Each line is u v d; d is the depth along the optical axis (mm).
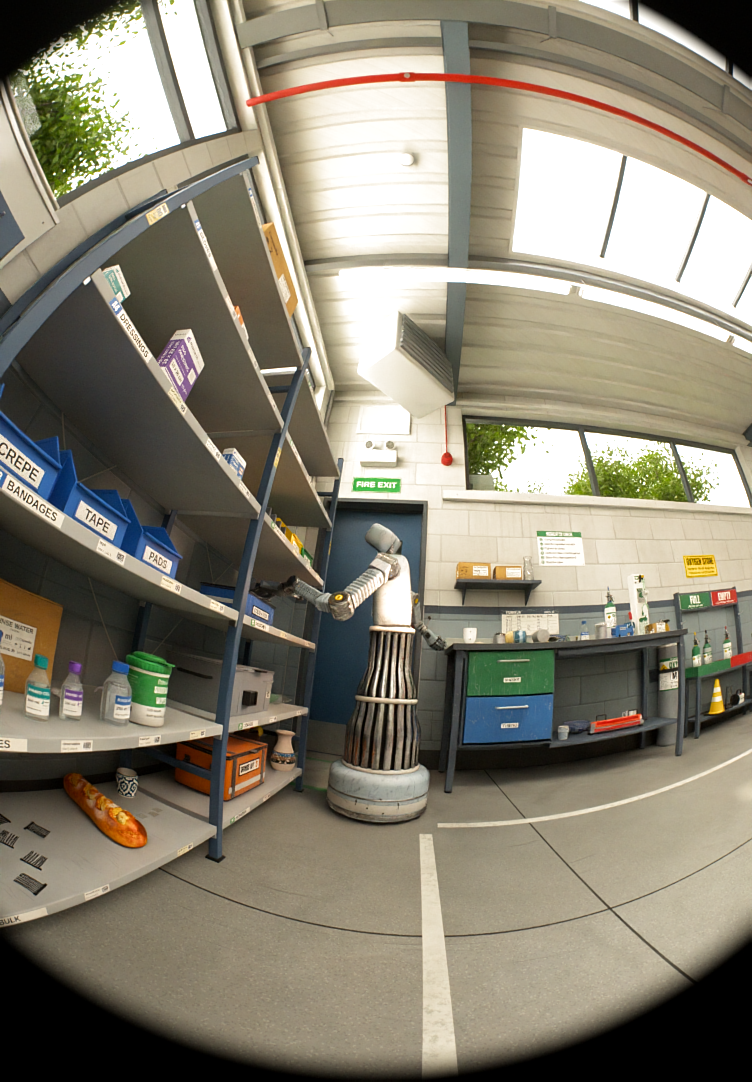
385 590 1637
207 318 795
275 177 1488
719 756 1001
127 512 606
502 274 1925
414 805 1139
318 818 1078
